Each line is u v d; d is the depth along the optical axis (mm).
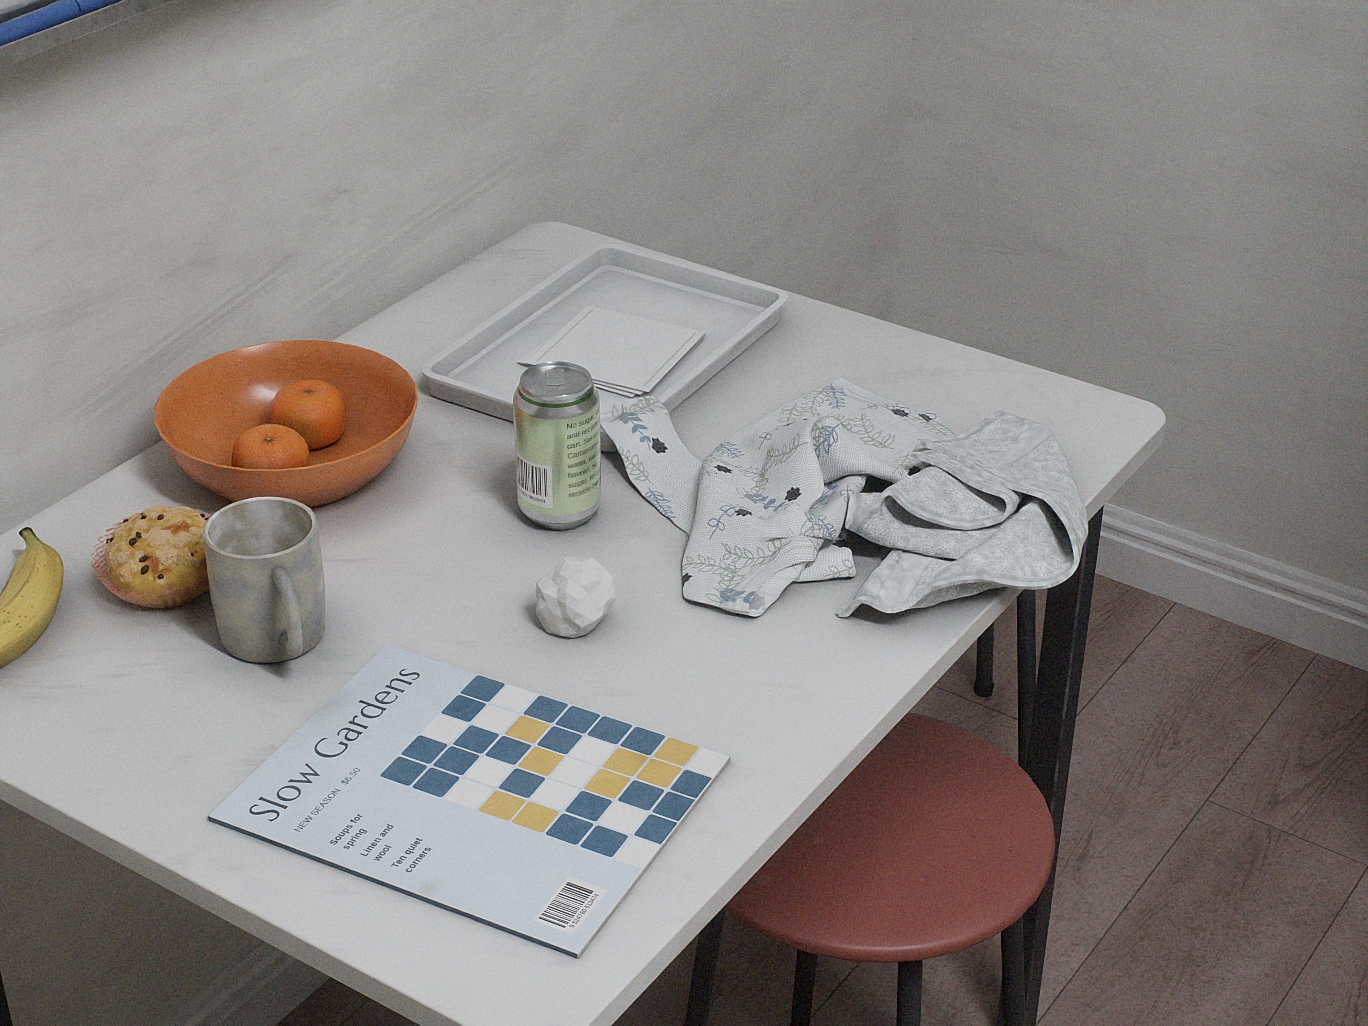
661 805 1422
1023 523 1654
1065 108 2688
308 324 1972
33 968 1940
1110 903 2422
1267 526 2790
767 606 1612
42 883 1914
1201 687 2754
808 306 2023
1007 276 2849
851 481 1717
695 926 1352
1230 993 2308
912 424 1826
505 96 2107
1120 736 2670
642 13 2255
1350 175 2512
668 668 1555
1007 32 2687
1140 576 2925
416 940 1323
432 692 1521
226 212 1838
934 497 1676
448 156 2064
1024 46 2682
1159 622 2871
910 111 2821
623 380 1887
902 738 1942
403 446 1808
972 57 2732
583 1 2163
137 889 2026
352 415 1827
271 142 1857
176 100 1750
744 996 2300
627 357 1921
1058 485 1709
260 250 1888
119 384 1798
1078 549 1642
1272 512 2777
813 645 1579
